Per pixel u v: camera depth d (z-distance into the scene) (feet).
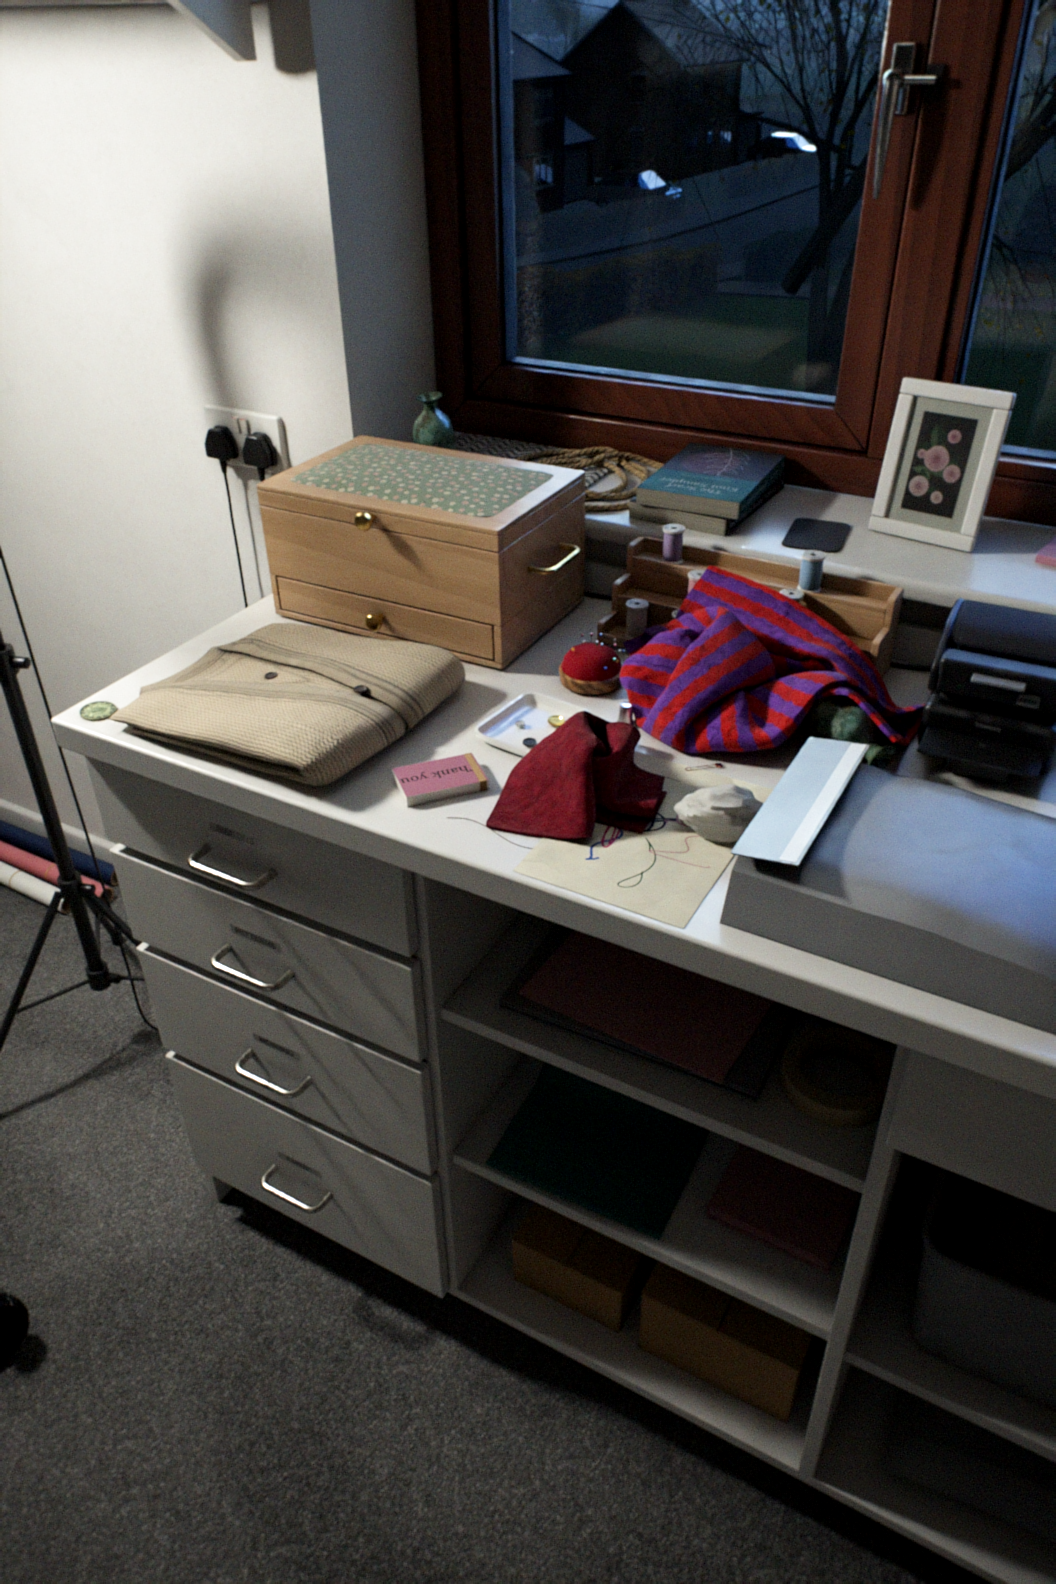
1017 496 4.700
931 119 4.205
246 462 5.614
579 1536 4.624
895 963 3.008
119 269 5.543
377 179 5.022
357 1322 5.392
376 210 5.070
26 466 6.618
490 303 5.481
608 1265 4.897
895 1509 4.363
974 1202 4.498
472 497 4.375
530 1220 5.085
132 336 5.716
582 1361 4.896
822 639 4.180
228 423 5.647
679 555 4.584
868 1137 3.692
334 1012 4.380
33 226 5.679
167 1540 4.637
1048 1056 2.798
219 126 4.879
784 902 3.124
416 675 4.131
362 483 4.525
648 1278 5.168
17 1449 4.941
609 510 4.920
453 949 4.167
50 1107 6.487
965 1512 4.351
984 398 4.291
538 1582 4.492
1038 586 4.224
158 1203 5.950
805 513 4.871
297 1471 4.847
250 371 5.454
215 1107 5.279
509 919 4.538
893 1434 4.506
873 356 4.744
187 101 4.896
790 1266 4.223
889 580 4.331
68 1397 5.123
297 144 4.739
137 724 4.037
